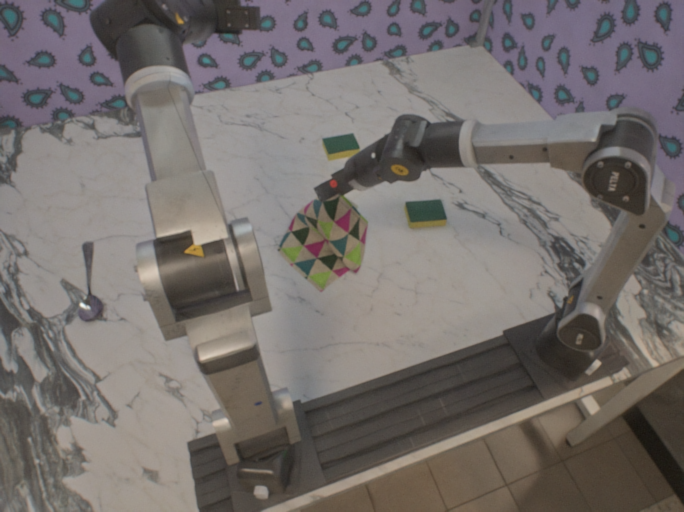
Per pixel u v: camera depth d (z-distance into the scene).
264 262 0.962
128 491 0.705
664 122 0.961
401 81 1.351
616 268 0.590
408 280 0.944
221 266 0.380
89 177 1.094
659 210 0.508
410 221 1.008
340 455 0.705
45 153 1.139
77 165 1.116
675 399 1.349
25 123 1.188
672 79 0.921
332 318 0.889
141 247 0.377
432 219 1.011
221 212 0.381
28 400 0.782
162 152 0.394
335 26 1.279
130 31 0.417
